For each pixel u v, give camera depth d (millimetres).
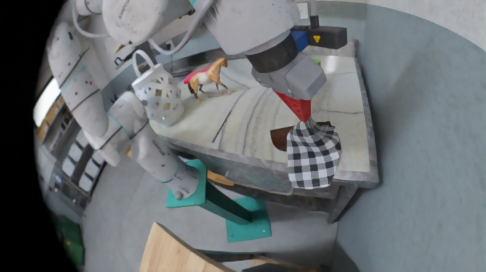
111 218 718
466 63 86
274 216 1036
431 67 159
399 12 232
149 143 310
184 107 561
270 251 843
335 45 174
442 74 135
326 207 863
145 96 356
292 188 413
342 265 483
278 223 996
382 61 401
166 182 383
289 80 170
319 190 411
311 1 159
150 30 80
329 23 655
